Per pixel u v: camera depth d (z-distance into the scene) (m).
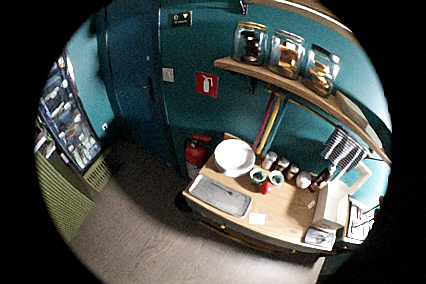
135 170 1.632
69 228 0.668
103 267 0.612
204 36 0.468
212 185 0.633
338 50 0.216
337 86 0.311
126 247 0.934
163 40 0.559
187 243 1.115
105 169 1.385
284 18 0.259
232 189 0.612
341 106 0.269
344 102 0.248
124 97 1.191
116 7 0.404
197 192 0.605
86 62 0.852
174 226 1.231
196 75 0.638
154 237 1.107
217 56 0.518
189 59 0.590
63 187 0.672
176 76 0.703
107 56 0.865
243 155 0.692
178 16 0.417
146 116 1.169
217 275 0.865
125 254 0.865
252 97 0.576
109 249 0.833
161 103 0.908
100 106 1.429
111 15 0.475
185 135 1.026
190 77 0.666
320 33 0.220
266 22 0.309
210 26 0.419
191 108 0.814
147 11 0.423
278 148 0.673
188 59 0.593
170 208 1.366
